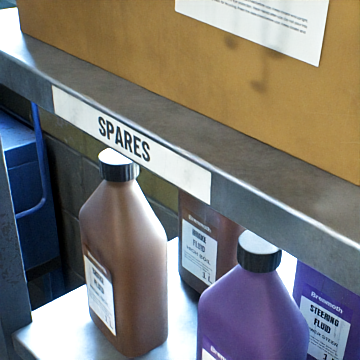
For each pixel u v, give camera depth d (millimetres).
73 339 681
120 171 571
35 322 696
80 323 703
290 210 307
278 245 322
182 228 737
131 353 658
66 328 694
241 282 499
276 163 346
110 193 587
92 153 1317
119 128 380
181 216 732
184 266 766
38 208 1386
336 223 300
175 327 715
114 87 413
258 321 494
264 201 317
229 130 376
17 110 1476
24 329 685
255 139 369
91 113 394
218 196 341
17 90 451
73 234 1529
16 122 1430
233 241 690
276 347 493
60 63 439
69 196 1465
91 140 1300
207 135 366
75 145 1353
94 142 1295
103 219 595
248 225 333
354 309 595
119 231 584
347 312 601
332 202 316
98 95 398
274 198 314
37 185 1418
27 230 1451
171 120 379
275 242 323
